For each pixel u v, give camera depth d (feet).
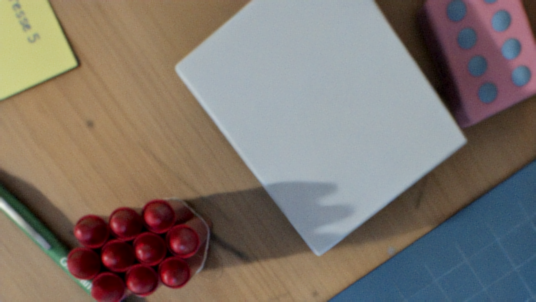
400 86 0.748
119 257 0.636
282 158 0.761
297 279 0.972
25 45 0.887
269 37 0.732
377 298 0.975
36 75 0.894
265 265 0.966
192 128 0.920
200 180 0.936
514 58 0.860
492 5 0.846
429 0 0.845
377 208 0.778
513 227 0.958
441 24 0.849
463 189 0.951
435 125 0.759
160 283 0.690
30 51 0.889
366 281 0.969
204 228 0.769
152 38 0.893
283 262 0.966
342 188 0.771
